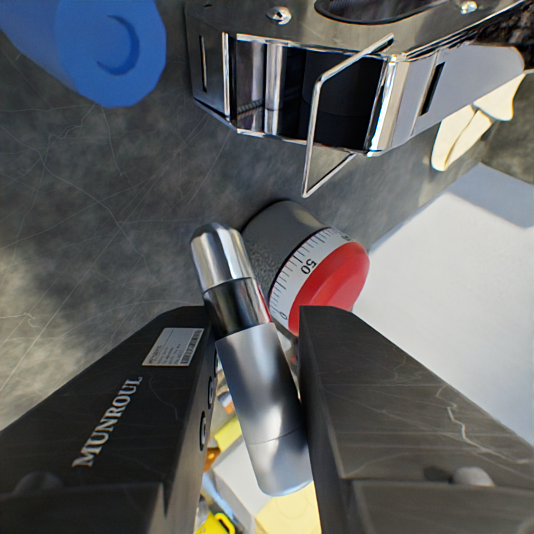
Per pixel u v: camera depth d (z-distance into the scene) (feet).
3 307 0.515
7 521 0.169
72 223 0.516
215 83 0.477
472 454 0.230
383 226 1.262
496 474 0.218
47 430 0.246
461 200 1.801
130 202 0.558
